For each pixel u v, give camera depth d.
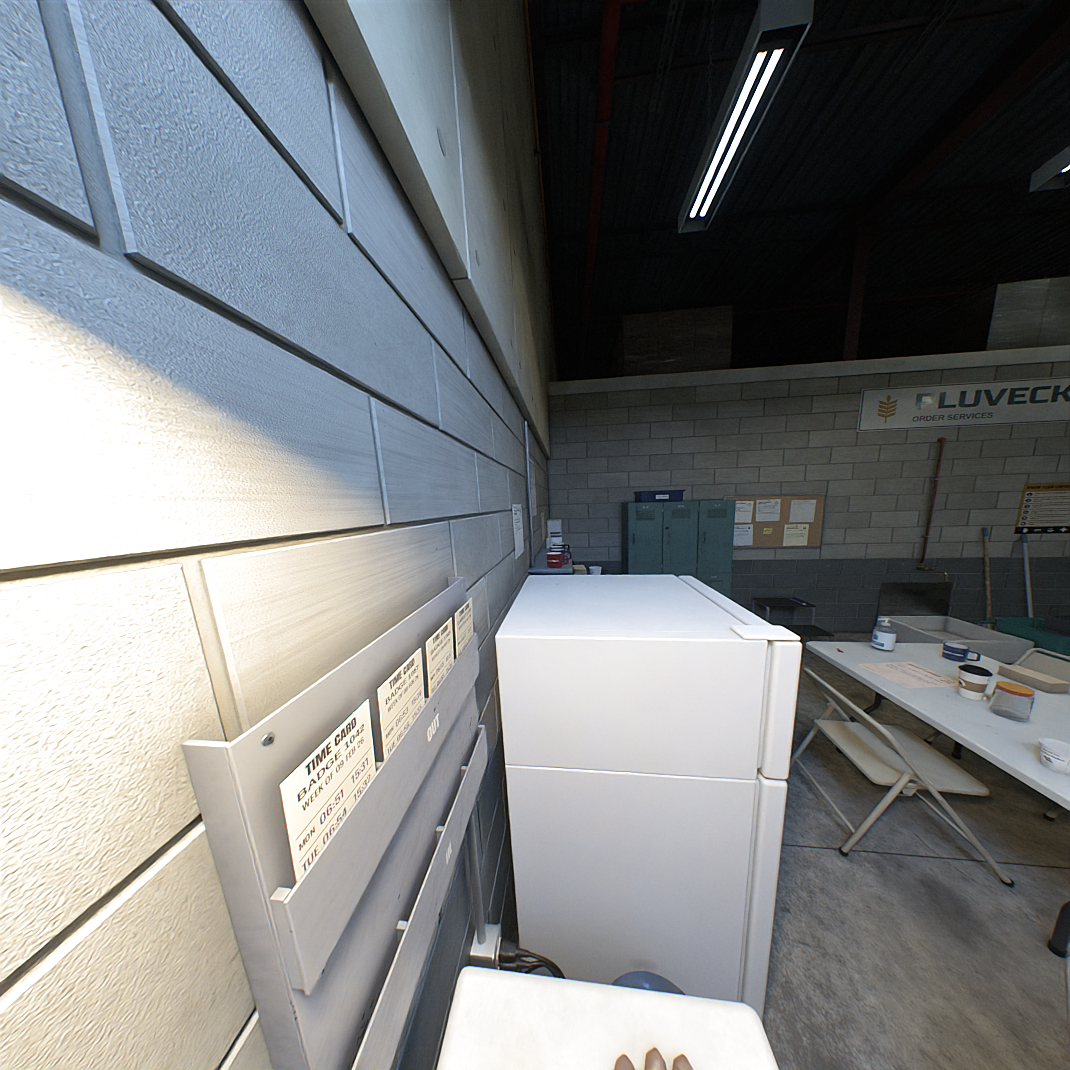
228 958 0.199
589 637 0.661
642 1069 0.347
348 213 0.335
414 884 0.362
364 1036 0.258
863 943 1.017
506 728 0.719
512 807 0.757
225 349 0.207
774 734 0.654
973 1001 0.895
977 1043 0.827
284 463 0.248
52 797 0.134
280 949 0.200
